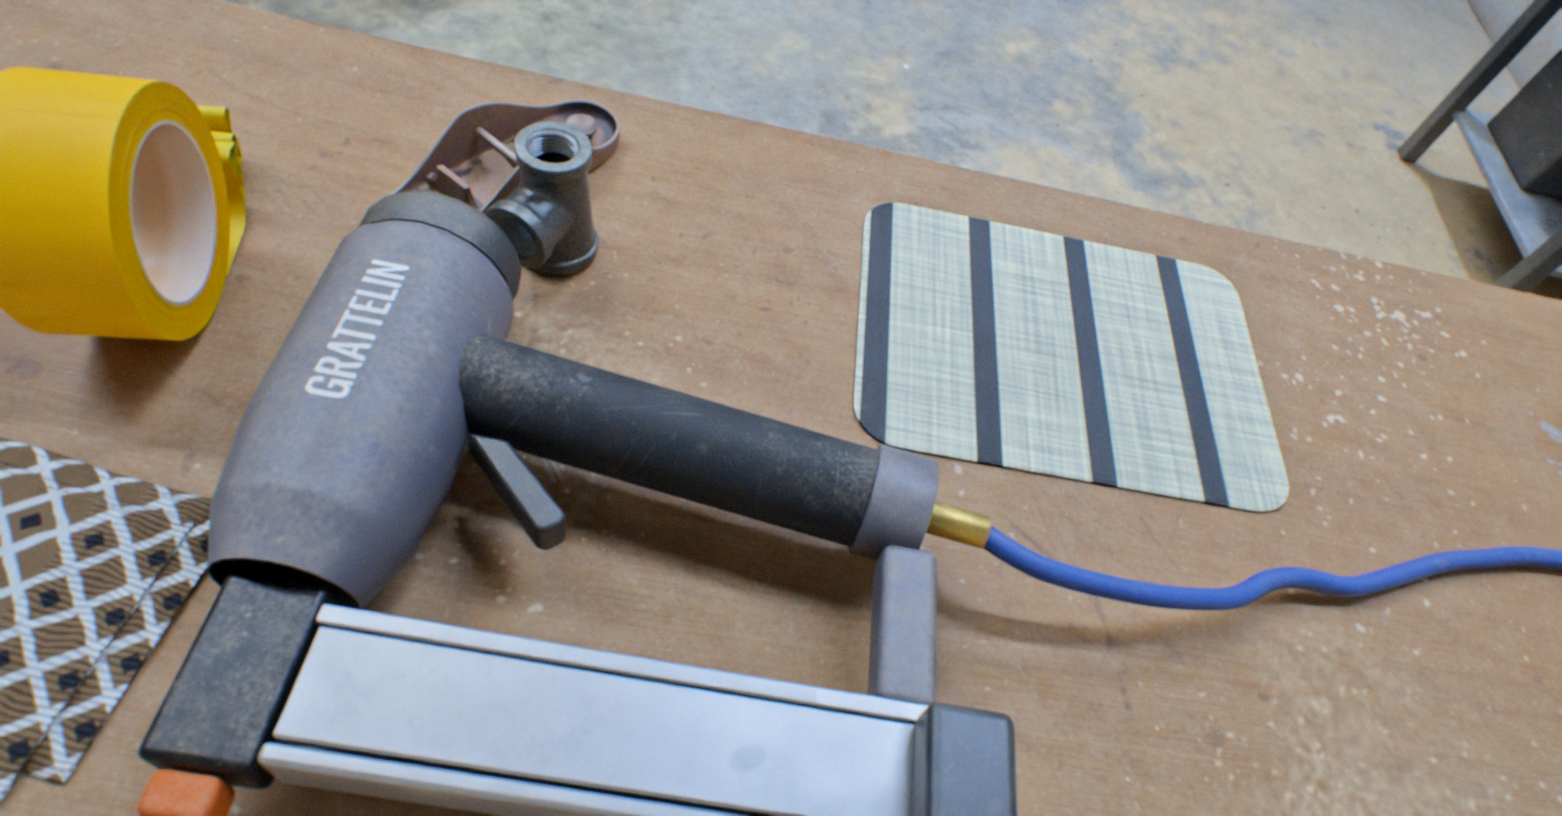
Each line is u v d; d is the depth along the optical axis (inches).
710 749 10.27
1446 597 15.71
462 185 15.78
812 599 13.54
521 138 14.49
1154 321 18.15
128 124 11.67
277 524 10.29
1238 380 17.65
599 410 12.35
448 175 15.86
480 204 16.47
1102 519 15.31
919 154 75.62
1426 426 17.99
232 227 15.34
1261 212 79.76
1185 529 15.51
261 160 16.36
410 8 74.20
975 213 19.11
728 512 14.10
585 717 10.22
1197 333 18.18
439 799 9.94
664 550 13.54
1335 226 80.59
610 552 13.37
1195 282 19.05
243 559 11.60
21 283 11.55
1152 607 14.52
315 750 9.57
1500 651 15.28
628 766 10.01
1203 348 17.97
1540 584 16.25
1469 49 104.57
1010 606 14.07
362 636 10.28
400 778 9.56
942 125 78.41
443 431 11.89
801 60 79.95
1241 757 13.37
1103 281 18.54
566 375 12.51
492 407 12.34
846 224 18.21
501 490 12.17
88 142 11.27
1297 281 19.79
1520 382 19.26
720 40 79.43
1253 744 13.52
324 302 11.97
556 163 15.39
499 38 74.13
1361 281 20.20
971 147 77.42
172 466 12.89
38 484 12.24
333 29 18.68
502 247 13.70
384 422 11.14
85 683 11.08
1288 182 83.07
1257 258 19.99
